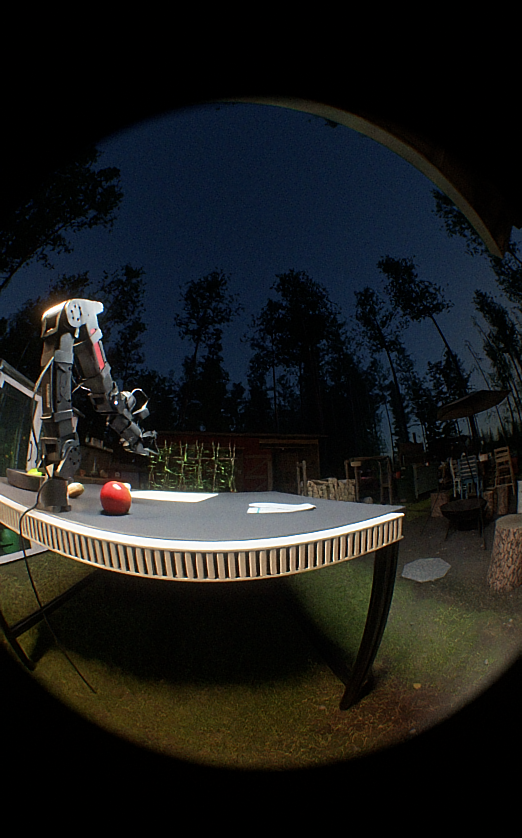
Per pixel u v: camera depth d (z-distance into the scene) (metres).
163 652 0.402
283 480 8.465
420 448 5.019
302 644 0.550
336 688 0.228
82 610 0.425
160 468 5.870
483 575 0.457
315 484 3.043
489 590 0.303
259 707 0.171
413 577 0.894
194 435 6.370
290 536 0.237
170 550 0.175
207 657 0.440
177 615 0.740
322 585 1.157
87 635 0.274
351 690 0.153
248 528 0.279
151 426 22.653
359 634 0.535
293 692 0.243
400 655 0.289
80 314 0.196
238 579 0.183
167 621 0.657
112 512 0.271
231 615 0.825
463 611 0.318
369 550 0.226
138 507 0.394
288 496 0.818
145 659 0.314
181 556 0.178
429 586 0.707
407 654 0.274
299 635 0.626
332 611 0.803
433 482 4.175
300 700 0.196
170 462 6.002
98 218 2.450
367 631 0.241
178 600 0.910
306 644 0.547
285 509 0.447
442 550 1.093
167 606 0.810
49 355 0.165
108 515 0.257
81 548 0.142
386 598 0.255
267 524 0.305
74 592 0.419
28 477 0.232
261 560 0.196
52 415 0.186
